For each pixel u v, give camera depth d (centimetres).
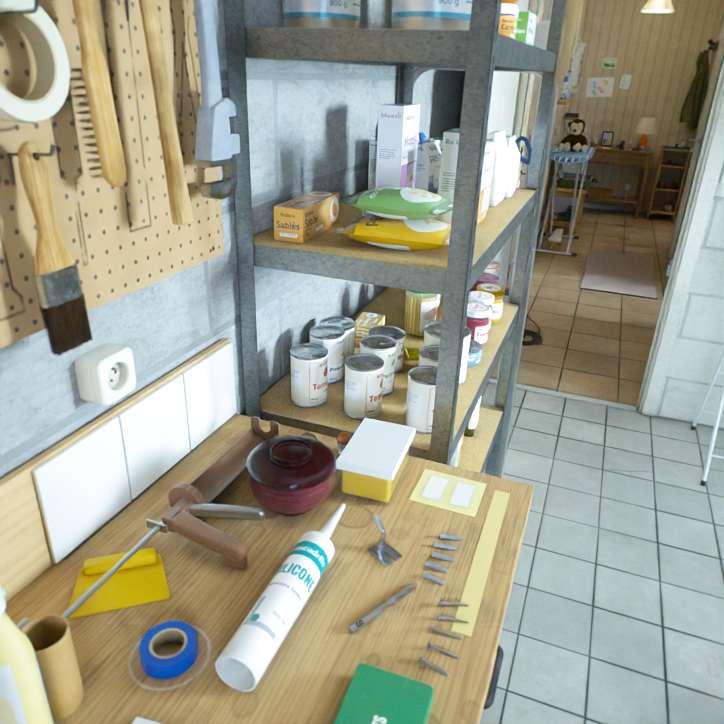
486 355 153.2
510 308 184.8
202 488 97.1
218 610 76.3
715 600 197.4
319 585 80.5
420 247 106.4
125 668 68.5
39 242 64.9
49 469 77.7
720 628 187.3
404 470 104.4
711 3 667.0
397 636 73.6
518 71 165.1
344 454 96.5
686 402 297.2
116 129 70.1
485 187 130.0
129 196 81.2
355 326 153.1
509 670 171.7
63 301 68.1
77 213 73.7
